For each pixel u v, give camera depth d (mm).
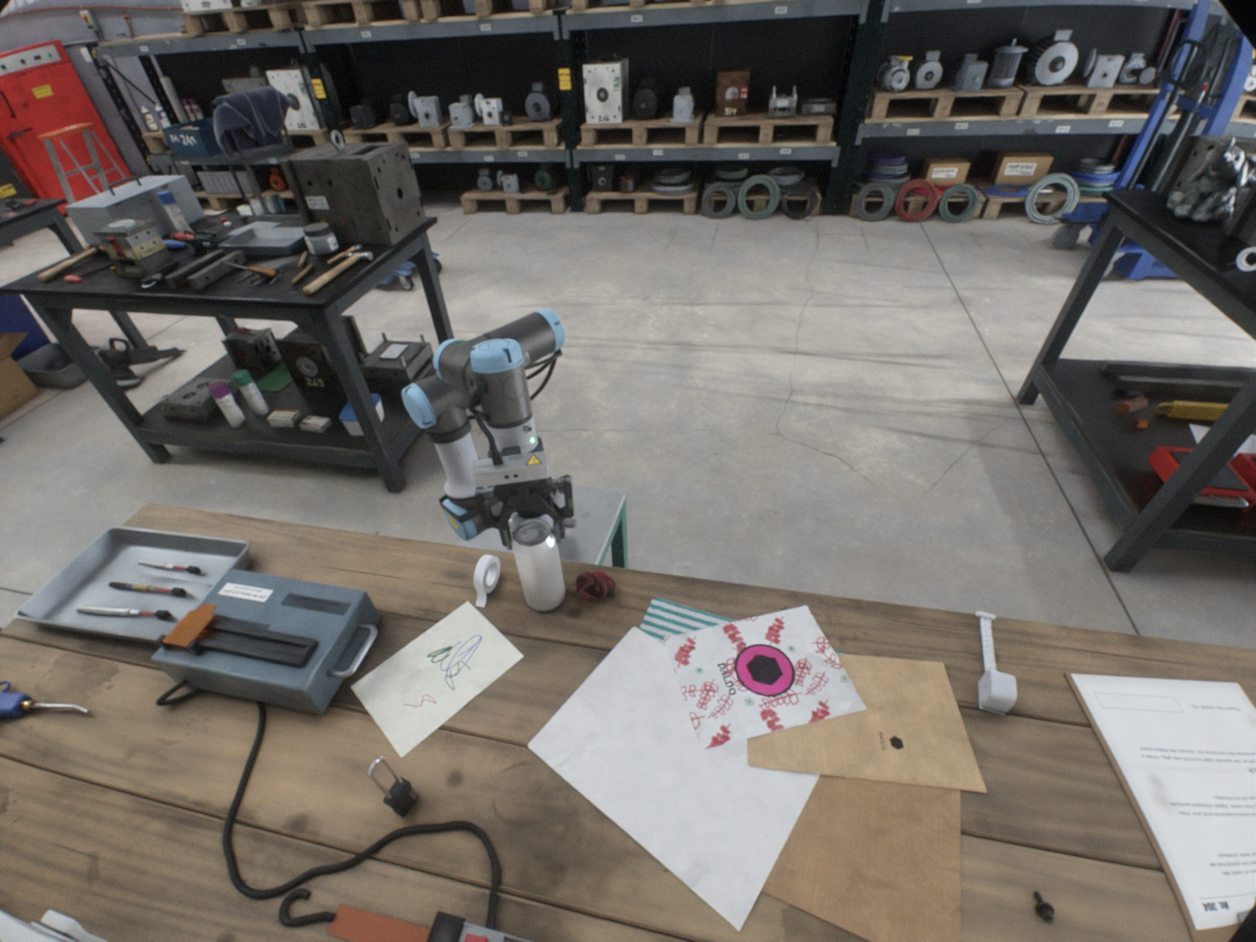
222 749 769
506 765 735
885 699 769
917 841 645
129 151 6423
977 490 2260
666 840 657
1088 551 2004
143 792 732
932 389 2794
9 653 903
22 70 5377
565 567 977
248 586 880
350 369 2033
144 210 2342
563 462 2533
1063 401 2315
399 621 911
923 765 703
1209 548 1791
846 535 2125
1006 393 2734
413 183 2256
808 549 2086
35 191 5717
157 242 2075
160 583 996
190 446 2537
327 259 2106
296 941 607
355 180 2054
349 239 2218
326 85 5236
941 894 607
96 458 2747
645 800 691
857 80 4096
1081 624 1793
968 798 676
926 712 754
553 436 2679
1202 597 1839
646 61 4775
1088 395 2320
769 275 3900
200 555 1041
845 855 638
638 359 3160
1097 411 2238
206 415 2537
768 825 664
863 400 2757
